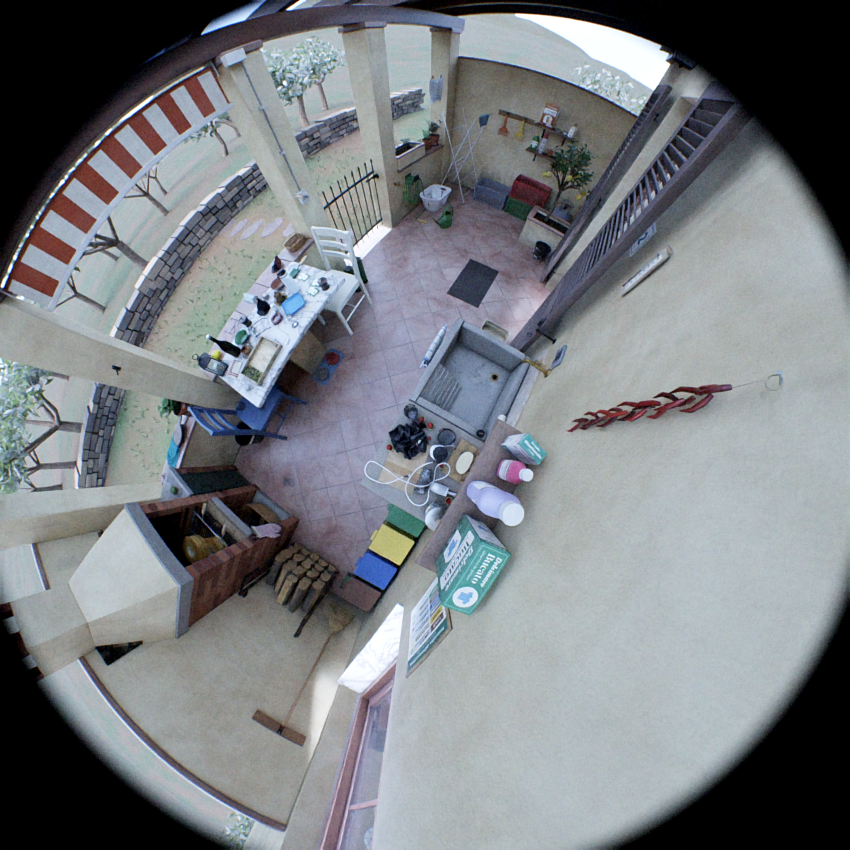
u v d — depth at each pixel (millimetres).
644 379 340
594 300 730
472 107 1097
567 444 549
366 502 2018
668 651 91
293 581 1427
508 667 270
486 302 2184
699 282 204
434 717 283
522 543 505
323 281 1313
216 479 1608
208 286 2292
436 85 771
